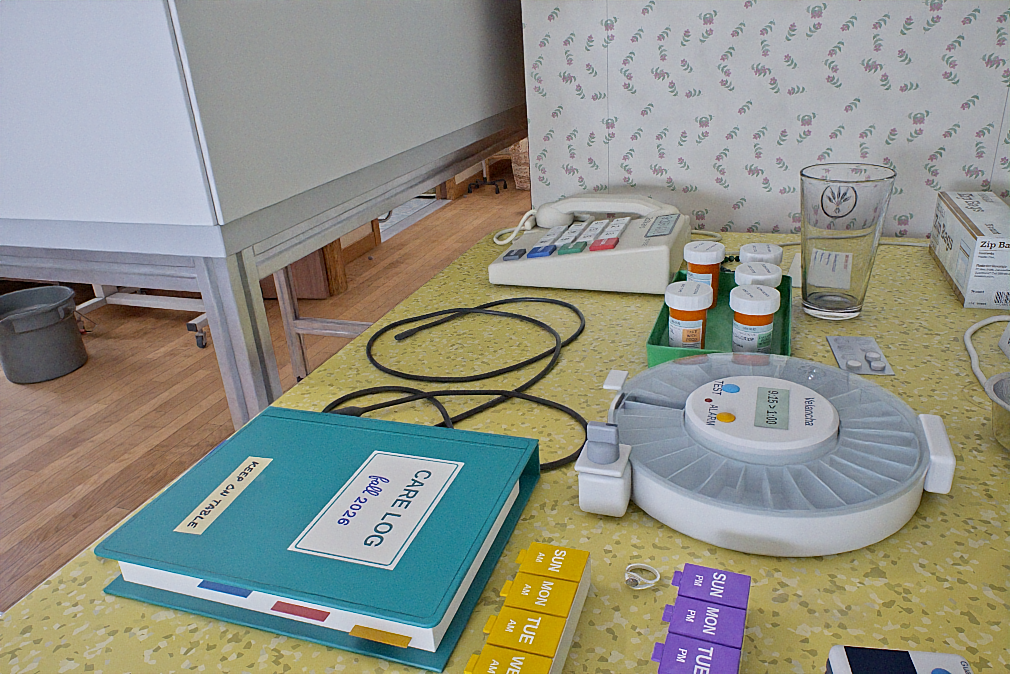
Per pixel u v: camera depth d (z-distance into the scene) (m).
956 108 0.970
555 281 0.894
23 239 0.754
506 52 1.268
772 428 0.499
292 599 0.419
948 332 0.725
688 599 0.392
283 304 2.284
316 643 0.413
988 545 0.449
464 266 1.015
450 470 0.503
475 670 0.359
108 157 0.664
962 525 0.467
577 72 1.116
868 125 1.012
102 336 2.882
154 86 0.616
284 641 0.416
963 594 0.415
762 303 0.643
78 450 2.088
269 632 0.423
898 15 0.951
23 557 1.667
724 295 0.843
